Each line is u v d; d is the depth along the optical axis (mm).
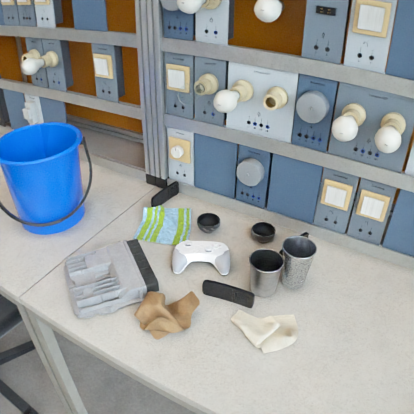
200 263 1106
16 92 1606
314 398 769
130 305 974
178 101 1219
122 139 1741
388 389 777
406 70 853
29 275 1045
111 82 1314
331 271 1083
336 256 1134
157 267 1089
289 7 1147
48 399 1483
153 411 1472
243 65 1055
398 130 882
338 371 821
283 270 1013
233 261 1115
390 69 871
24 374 1570
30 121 1601
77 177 1182
